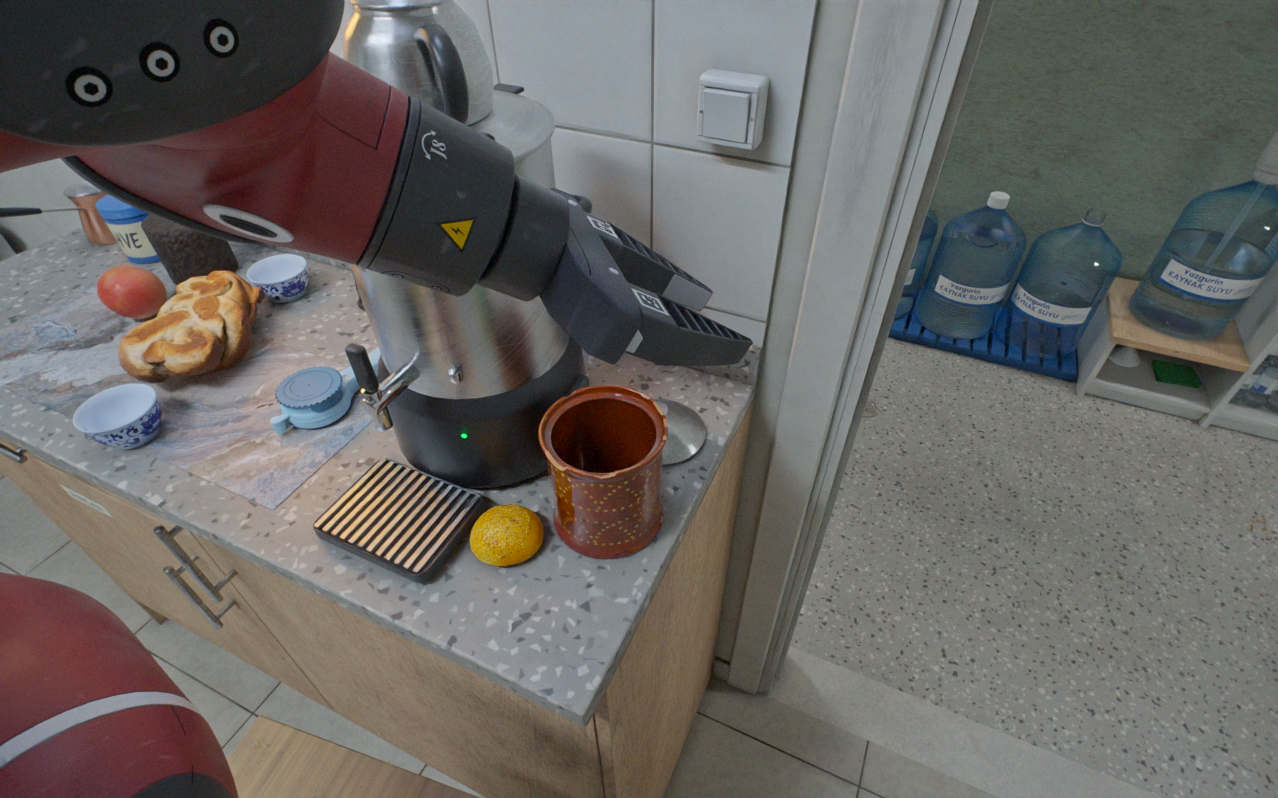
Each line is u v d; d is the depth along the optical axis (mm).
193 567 863
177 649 1556
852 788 1334
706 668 1369
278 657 1210
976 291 2225
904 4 553
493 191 298
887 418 2137
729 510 1008
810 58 620
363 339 963
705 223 769
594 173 791
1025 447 2040
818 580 1691
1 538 1792
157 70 143
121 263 1124
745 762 1370
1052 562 1730
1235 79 1850
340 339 963
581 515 642
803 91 641
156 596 1360
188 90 151
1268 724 1425
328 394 807
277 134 205
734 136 654
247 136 191
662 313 335
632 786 921
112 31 133
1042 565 1724
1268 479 1942
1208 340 2015
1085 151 2108
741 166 706
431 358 630
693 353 355
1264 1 1731
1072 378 2261
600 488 606
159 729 347
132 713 346
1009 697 1469
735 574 1220
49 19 125
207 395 870
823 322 782
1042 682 1494
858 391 839
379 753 1385
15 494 1907
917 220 715
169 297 1046
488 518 677
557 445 674
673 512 727
